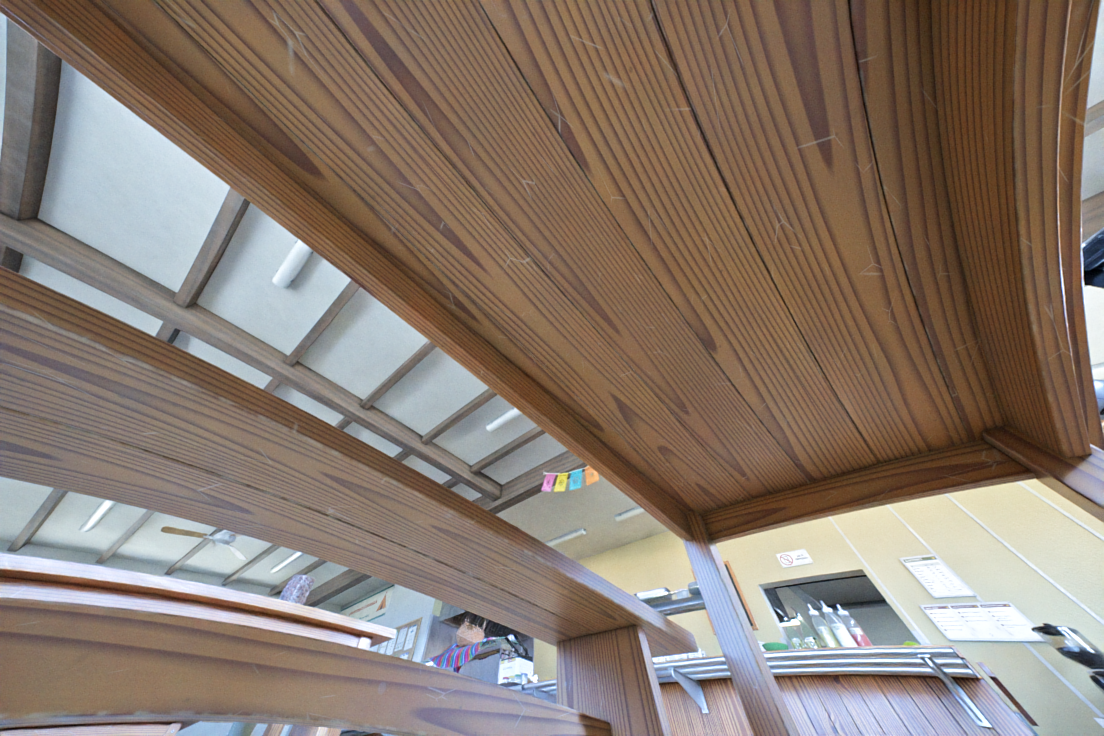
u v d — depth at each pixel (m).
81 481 0.458
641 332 0.627
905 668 1.955
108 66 0.384
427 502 0.487
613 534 5.756
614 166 0.467
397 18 0.397
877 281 0.563
